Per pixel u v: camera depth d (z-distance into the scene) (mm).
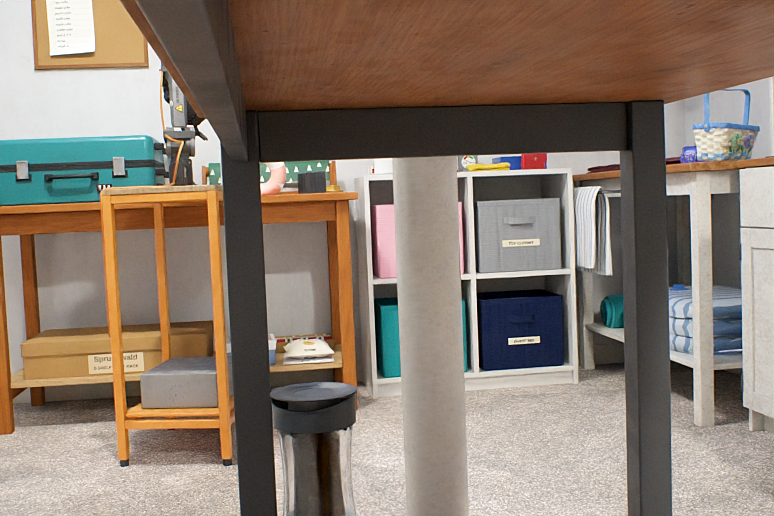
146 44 3403
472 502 2091
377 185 3551
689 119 3700
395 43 634
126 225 2952
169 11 238
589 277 3618
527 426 2769
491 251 3312
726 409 2865
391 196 3561
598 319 3733
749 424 2604
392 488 2220
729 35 651
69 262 3422
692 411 2860
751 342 2537
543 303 3352
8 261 3390
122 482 2355
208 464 2495
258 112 1036
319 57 681
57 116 3386
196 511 2105
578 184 3601
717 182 2641
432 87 888
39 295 3413
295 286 3549
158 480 2361
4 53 3345
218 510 2106
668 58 754
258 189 1027
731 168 2599
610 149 1098
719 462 2308
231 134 638
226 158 1020
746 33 645
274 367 3064
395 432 2765
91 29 3375
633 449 1130
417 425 1222
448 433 1218
